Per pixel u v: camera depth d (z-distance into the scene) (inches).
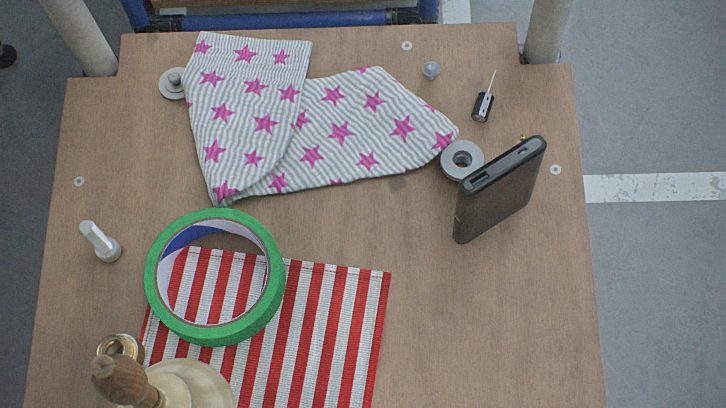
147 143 27.50
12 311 57.77
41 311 25.64
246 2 54.26
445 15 64.57
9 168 61.63
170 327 24.10
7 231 59.88
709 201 58.36
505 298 25.15
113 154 27.41
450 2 64.96
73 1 25.66
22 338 57.06
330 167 26.69
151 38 28.91
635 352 54.92
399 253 25.79
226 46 28.43
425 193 26.45
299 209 26.45
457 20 64.36
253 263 25.73
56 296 25.79
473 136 27.07
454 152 26.11
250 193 26.29
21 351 56.75
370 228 26.12
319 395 24.23
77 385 24.79
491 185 22.54
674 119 60.67
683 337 55.13
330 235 26.10
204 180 26.94
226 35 28.61
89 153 27.46
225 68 27.90
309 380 24.40
